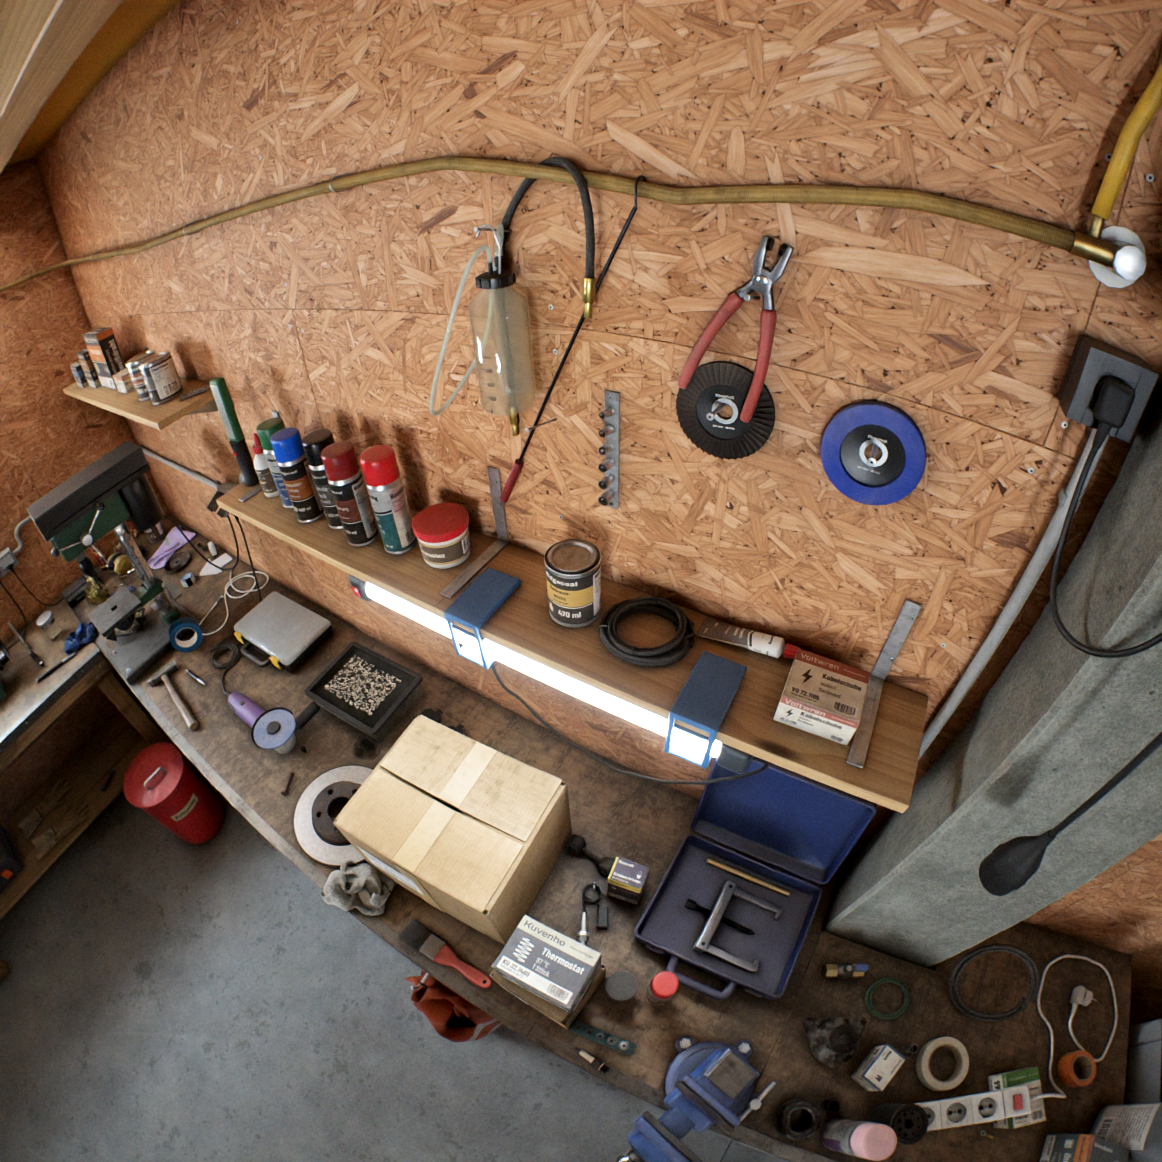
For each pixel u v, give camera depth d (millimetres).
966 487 557
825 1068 787
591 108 502
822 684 718
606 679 812
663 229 565
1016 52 271
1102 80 245
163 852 1920
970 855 649
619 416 759
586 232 556
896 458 578
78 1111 1055
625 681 809
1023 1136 590
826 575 738
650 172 526
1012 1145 584
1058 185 324
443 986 1110
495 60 501
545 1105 1329
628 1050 851
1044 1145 562
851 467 613
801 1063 803
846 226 464
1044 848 430
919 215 417
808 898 1059
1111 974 776
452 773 1061
